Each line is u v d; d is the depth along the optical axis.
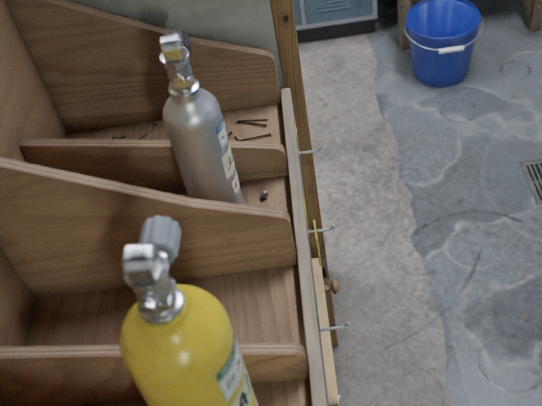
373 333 2.132
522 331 2.070
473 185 2.463
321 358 0.969
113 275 1.095
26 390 0.952
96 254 1.055
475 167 2.517
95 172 1.200
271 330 1.032
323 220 2.449
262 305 1.063
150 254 0.611
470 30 2.623
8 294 1.039
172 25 1.276
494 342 2.058
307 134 1.488
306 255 1.086
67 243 1.033
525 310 2.114
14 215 0.983
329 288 1.651
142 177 1.215
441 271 2.244
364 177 2.558
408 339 2.104
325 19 3.021
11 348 0.901
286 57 1.342
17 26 1.206
